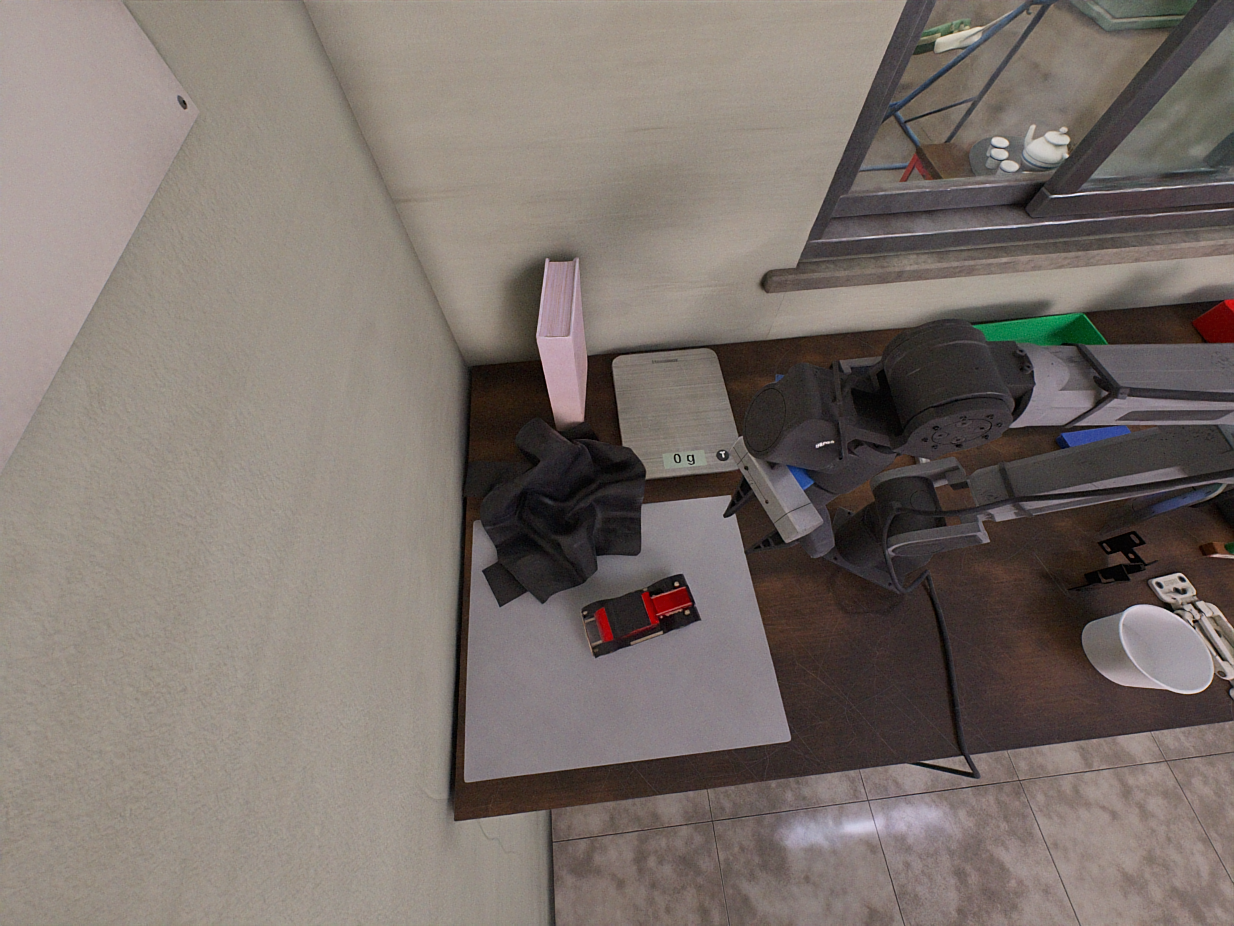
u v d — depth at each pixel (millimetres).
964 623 577
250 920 232
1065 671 551
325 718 307
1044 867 1124
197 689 215
